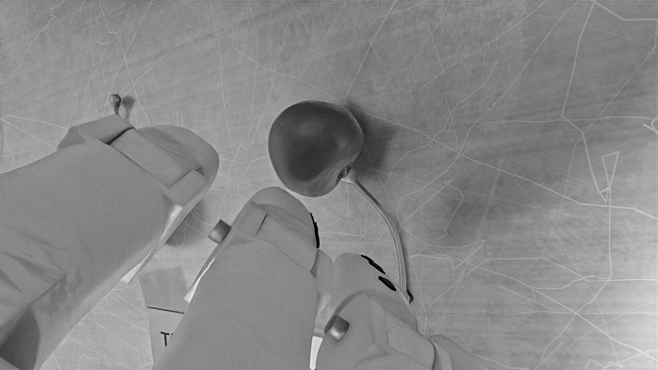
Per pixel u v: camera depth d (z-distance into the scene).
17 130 0.223
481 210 0.122
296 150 0.121
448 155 0.125
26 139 0.220
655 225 0.104
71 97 0.200
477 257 0.124
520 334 0.121
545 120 0.113
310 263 0.066
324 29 0.138
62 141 0.051
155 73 0.174
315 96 0.142
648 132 0.103
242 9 0.152
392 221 0.132
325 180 0.124
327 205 0.144
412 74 0.127
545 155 0.113
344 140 0.122
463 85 0.121
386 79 0.131
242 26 0.153
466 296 0.126
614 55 0.104
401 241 0.134
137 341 0.196
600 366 0.112
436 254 0.129
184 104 0.169
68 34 0.197
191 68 0.165
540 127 0.113
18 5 0.212
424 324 0.133
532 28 0.112
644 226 0.105
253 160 0.156
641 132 0.103
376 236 0.137
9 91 0.223
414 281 0.133
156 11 0.171
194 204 0.069
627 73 0.103
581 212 0.111
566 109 0.110
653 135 0.102
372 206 0.137
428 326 0.132
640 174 0.104
